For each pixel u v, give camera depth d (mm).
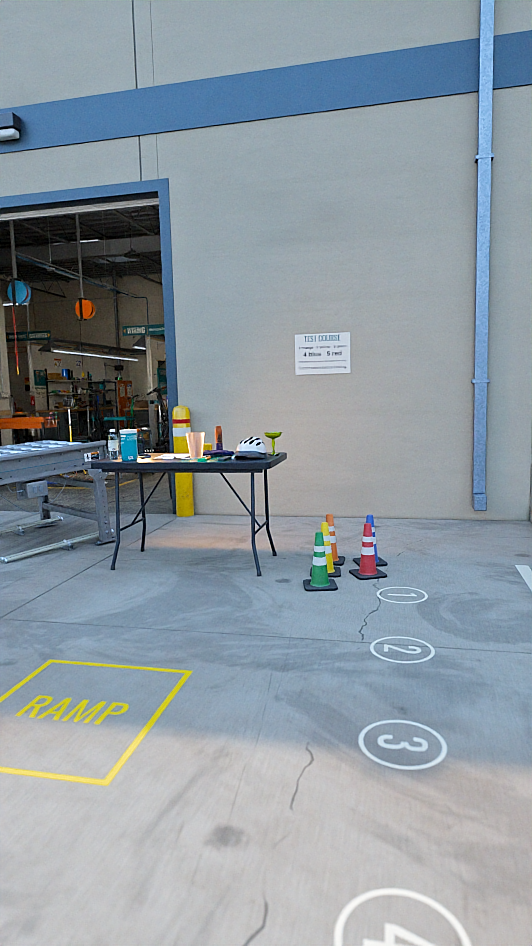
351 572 3856
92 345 16527
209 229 5564
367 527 3788
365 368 5410
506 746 1968
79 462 4704
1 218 6315
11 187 5945
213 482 5861
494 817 1645
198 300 5670
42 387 14685
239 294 5578
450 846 1545
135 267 17702
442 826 1616
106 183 5726
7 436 11651
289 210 5385
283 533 5040
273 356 5579
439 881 1436
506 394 5176
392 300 5287
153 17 5439
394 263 5245
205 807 1715
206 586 3697
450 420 5304
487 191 4933
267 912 1363
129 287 18969
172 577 3899
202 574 3947
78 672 2582
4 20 5749
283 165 5349
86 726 2156
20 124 5820
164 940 1300
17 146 5865
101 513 4788
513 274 5048
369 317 5348
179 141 5525
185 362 5773
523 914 1340
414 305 5252
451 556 4214
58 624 3139
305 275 5425
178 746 2017
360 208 5251
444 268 5161
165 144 5557
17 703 2332
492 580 3666
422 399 5334
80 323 19485
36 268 17436
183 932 1318
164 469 3935
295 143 5303
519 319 5081
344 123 5194
